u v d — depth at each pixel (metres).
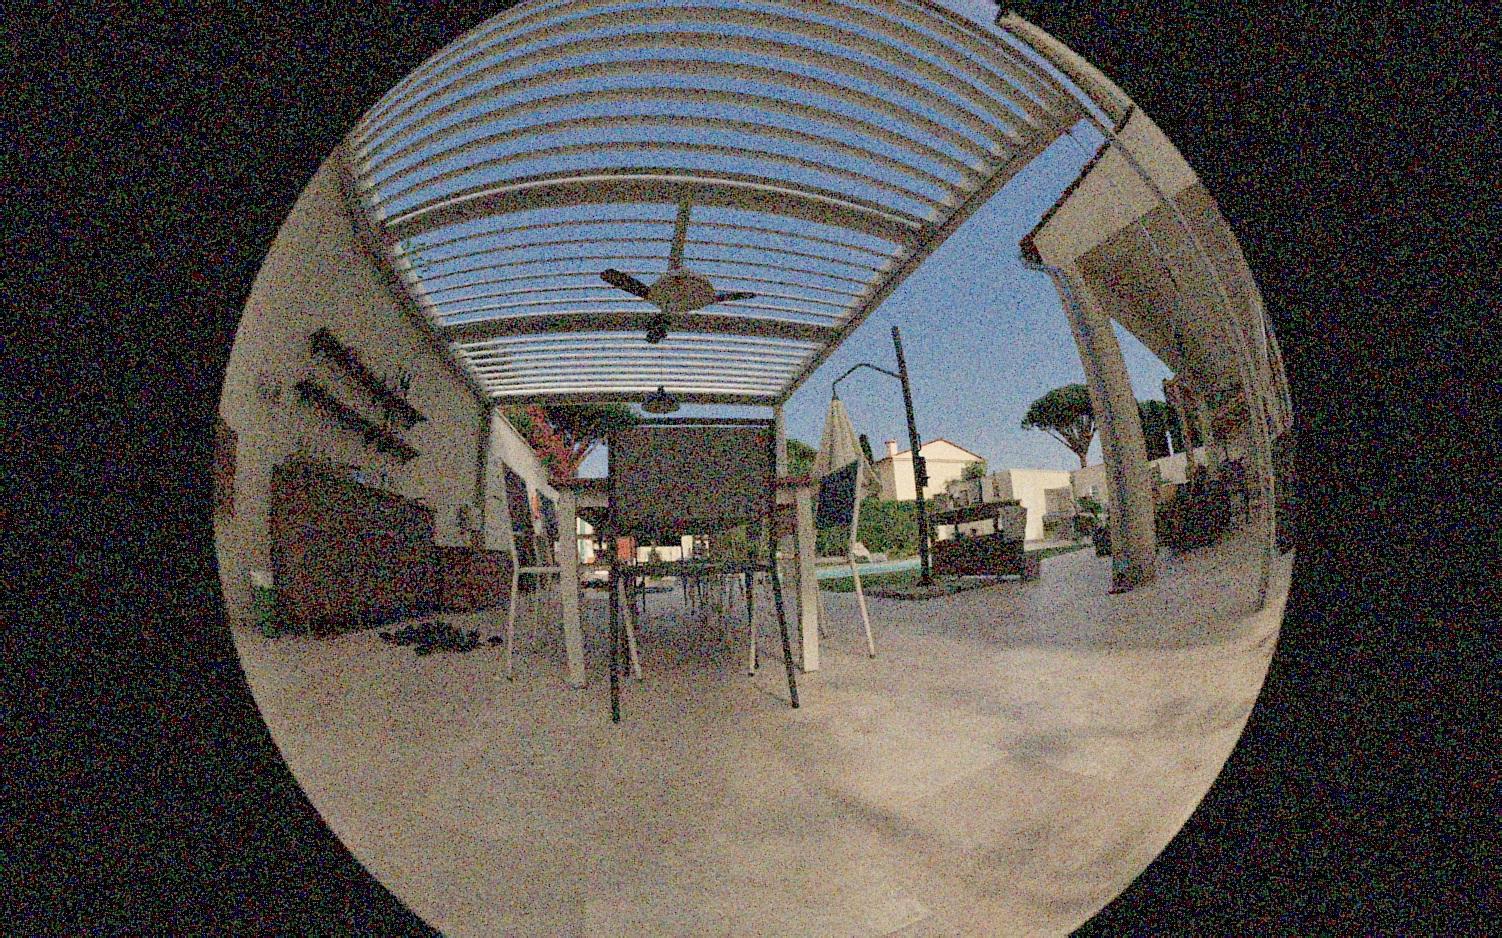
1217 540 2.038
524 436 7.864
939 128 1.421
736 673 1.589
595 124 1.402
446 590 2.795
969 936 0.154
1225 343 2.086
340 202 0.711
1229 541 1.667
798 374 5.033
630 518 1.178
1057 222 2.088
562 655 1.811
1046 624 1.631
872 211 2.379
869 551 14.916
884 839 0.457
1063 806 0.360
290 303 0.680
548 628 2.543
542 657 1.730
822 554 15.176
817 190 2.091
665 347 4.184
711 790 0.677
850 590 4.707
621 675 1.539
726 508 1.240
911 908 0.266
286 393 0.931
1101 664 0.906
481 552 3.189
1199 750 0.166
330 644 0.996
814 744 0.883
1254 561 0.724
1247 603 0.465
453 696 0.995
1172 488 4.016
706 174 1.937
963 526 16.453
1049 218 2.165
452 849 0.279
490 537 5.197
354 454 1.912
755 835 0.513
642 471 1.181
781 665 1.683
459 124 0.935
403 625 1.908
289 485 0.924
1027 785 0.480
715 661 1.801
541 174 1.632
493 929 0.120
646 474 1.184
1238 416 5.205
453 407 3.834
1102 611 1.532
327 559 1.175
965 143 1.493
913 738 0.832
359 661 0.981
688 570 1.226
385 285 1.910
